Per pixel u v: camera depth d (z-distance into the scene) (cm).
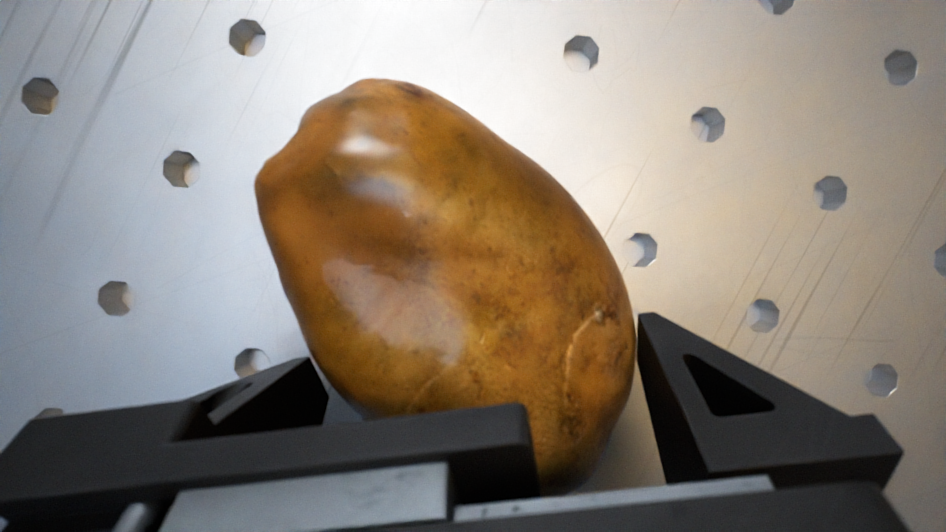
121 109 16.9
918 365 18.4
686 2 17.3
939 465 18.6
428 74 17.2
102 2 16.7
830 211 18.0
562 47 17.3
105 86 16.8
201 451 7.5
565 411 10.7
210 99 17.0
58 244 17.1
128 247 17.2
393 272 10.3
